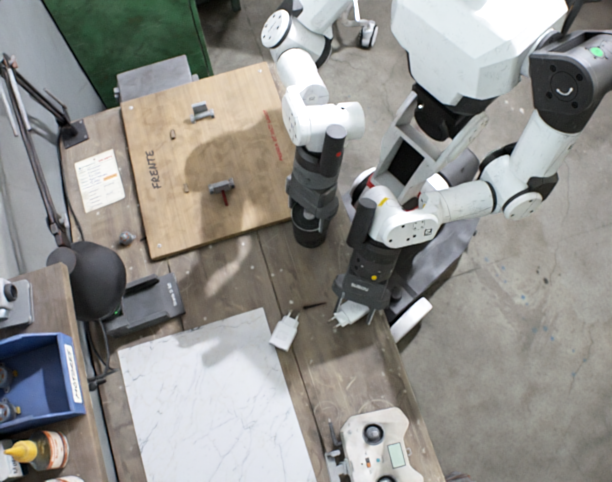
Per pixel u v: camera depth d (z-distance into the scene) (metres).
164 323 1.133
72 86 1.586
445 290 1.982
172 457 1.034
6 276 0.838
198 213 1.203
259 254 1.188
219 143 1.267
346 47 2.379
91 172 1.261
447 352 1.901
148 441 1.044
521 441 1.788
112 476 1.015
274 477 1.022
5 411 0.619
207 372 1.095
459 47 0.811
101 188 1.246
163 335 1.124
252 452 1.039
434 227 0.952
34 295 0.692
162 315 1.093
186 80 1.776
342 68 2.336
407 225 0.929
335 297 1.154
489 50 0.784
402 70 2.334
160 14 1.660
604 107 2.277
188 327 1.130
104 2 1.534
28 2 1.324
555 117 0.818
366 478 0.982
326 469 1.030
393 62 2.349
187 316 1.139
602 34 0.786
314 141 0.871
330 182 0.958
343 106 0.873
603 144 2.208
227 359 1.105
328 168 0.884
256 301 1.151
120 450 1.039
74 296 0.822
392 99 2.278
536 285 1.988
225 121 1.288
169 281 1.149
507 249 2.039
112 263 0.862
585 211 2.096
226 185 1.187
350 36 2.402
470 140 1.200
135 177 1.236
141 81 1.777
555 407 1.828
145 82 1.775
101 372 1.095
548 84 0.779
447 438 1.796
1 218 0.877
